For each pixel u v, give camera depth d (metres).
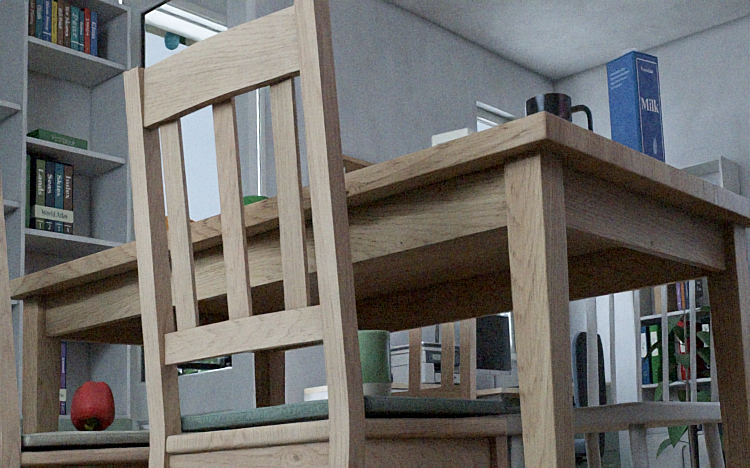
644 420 2.079
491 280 2.444
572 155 1.539
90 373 4.684
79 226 4.742
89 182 4.813
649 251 1.802
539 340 1.465
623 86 1.892
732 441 2.011
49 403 2.354
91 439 1.855
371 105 6.558
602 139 1.582
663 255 1.846
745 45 7.383
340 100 6.329
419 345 2.983
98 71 4.699
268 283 1.883
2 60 4.411
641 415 2.079
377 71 6.648
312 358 5.868
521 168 1.508
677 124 7.677
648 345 7.349
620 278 2.220
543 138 1.453
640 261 2.193
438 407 1.493
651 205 1.812
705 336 4.375
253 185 4.361
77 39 4.575
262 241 1.902
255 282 1.905
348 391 1.334
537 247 1.479
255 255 1.911
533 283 1.479
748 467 1.986
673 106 7.711
